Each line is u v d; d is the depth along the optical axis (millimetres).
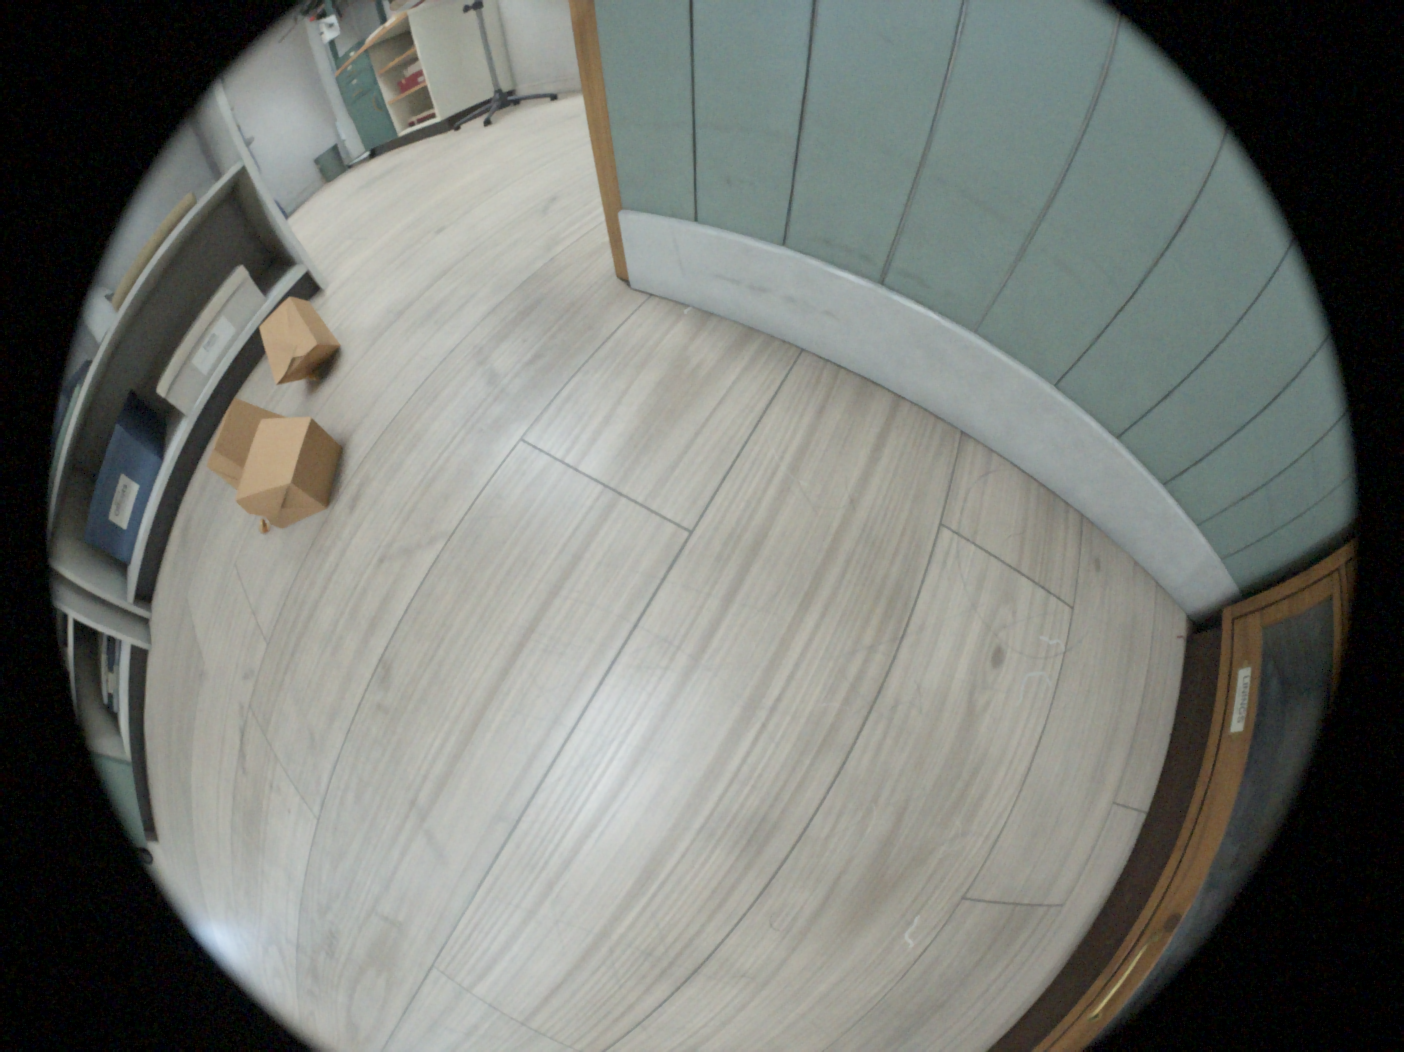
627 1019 148
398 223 592
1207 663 187
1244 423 94
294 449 270
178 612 255
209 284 333
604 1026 141
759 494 320
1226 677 136
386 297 459
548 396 359
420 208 609
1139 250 104
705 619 285
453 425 352
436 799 227
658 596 291
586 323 396
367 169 1111
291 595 284
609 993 163
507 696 263
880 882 204
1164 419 171
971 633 275
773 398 354
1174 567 240
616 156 263
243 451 273
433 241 517
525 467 332
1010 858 195
